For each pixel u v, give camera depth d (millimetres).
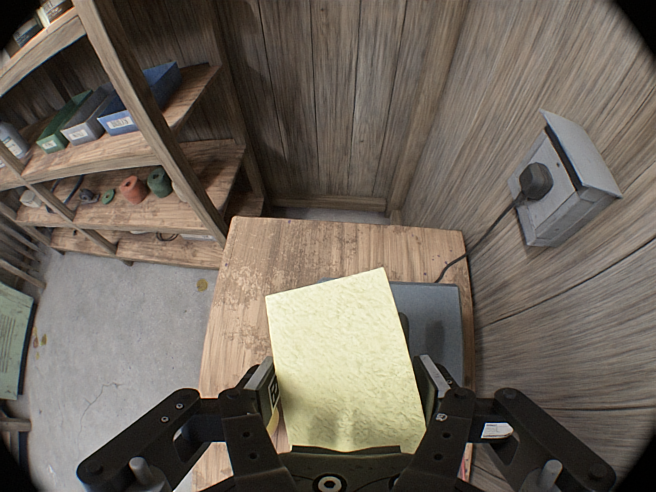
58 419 826
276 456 50
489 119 459
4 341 772
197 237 1164
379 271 127
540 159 251
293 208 1458
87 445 796
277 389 116
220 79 703
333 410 100
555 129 198
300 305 123
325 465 53
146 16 511
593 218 211
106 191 909
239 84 813
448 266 476
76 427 833
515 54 320
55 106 735
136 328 1144
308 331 117
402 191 1203
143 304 1206
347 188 1333
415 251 498
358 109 898
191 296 1232
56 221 851
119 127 498
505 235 422
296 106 904
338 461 55
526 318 337
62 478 632
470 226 571
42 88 616
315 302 123
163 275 1283
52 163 516
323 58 719
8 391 696
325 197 1380
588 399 171
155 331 1143
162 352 1097
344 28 618
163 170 824
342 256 495
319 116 942
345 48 681
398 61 702
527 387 295
